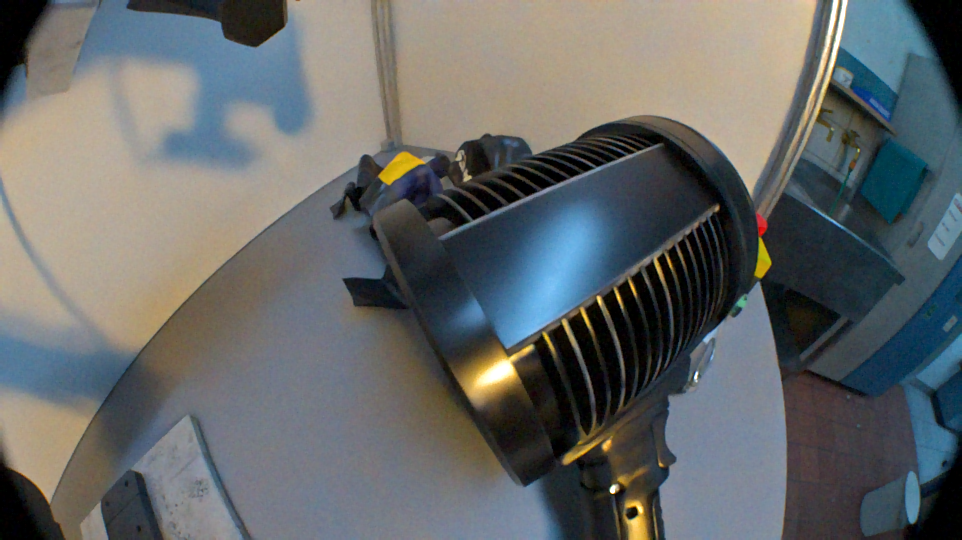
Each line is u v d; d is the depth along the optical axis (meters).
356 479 0.141
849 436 0.630
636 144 0.107
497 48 0.308
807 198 0.544
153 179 0.160
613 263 0.081
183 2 0.056
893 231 0.383
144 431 0.125
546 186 0.097
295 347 0.203
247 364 0.188
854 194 0.634
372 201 0.262
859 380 0.709
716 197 0.093
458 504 0.135
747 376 0.178
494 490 0.141
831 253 0.512
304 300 0.237
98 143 0.092
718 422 0.156
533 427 0.069
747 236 0.094
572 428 0.086
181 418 0.144
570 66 0.289
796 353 0.891
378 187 0.267
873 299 0.441
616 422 0.108
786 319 1.038
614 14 0.221
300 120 0.301
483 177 0.110
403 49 0.354
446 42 0.326
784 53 0.143
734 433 0.147
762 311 0.225
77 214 0.090
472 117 0.395
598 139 0.118
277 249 0.286
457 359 0.066
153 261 0.182
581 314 0.076
